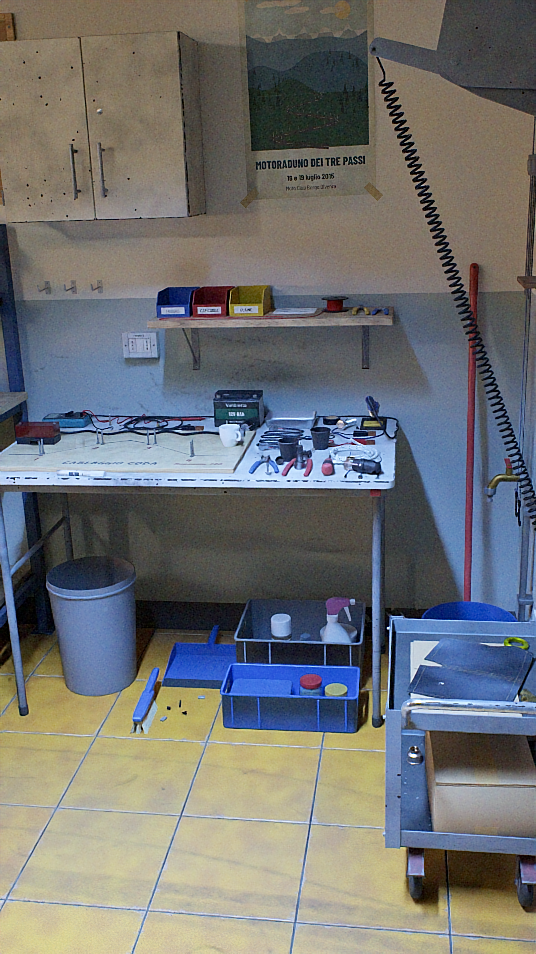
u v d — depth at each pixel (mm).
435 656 2256
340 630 3048
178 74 2656
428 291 2994
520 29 1907
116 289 3136
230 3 2822
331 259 3007
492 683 2129
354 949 2022
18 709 2994
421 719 1986
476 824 2055
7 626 3560
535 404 2817
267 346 3122
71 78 2701
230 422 3064
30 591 3351
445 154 2864
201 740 2793
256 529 3326
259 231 3012
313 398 3153
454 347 3035
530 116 2798
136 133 2721
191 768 2662
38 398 3294
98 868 2288
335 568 3328
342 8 2780
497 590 3266
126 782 2611
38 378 3271
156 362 3193
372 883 2207
